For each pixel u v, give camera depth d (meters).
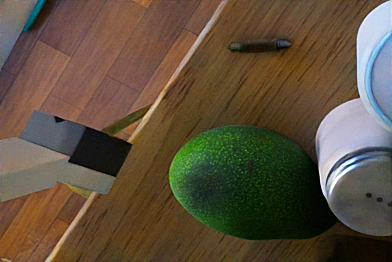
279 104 0.371
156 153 0.393
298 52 0.361
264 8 0.358
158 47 1.196
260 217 0.317
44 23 1.224
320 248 0.373
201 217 0.326
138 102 1.232
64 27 1.219
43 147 0.146
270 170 0.312
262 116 0.374
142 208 0.405
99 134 0.146
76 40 1.222
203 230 0.401
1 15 0.110
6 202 1.345
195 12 1.165
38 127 0.150
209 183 0.311
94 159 0.147
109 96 1.240
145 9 1.181
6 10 0.110
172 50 1.192
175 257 0.410
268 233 0.329
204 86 0.376
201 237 0.403
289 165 0.319
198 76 0.375
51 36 1.229
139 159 0.396
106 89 1.237
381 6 0.320
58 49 1.233
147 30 1.191
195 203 0.319
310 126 0.371
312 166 0.334
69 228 0.420
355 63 0.357
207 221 0.326
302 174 0.323
